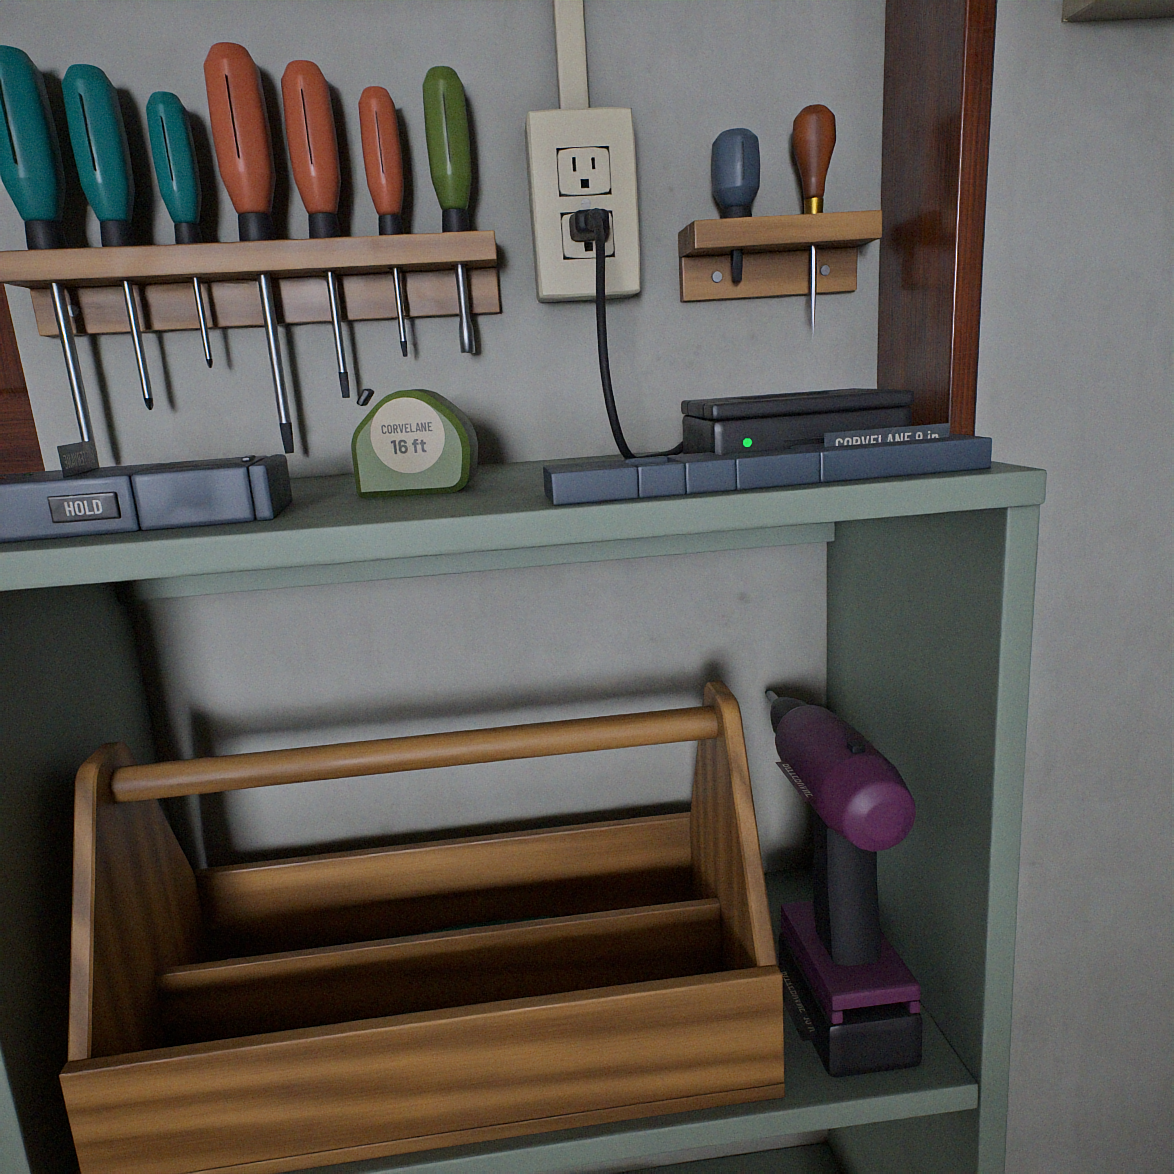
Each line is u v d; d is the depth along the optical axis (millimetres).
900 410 514
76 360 583
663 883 708
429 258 573
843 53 621
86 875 507
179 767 542
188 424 630
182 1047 489
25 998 483
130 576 406
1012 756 484
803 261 639
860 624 650
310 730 692
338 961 587
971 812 514
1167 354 583
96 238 596
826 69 622
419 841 724
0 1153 471
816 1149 833
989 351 570
